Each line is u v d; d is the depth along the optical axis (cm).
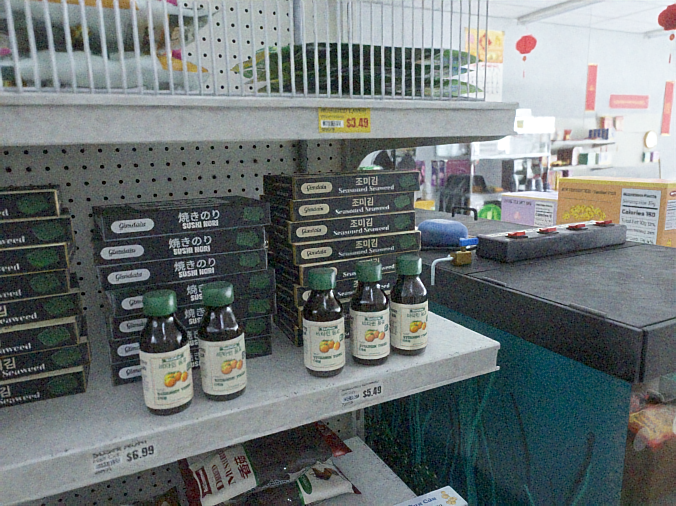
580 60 689.4
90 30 45.5
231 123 45.4
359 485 93.6
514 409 77.0
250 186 92.0
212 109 44.5
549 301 67.6
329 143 97.5
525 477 76.6
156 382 49.1
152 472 92.8
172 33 48.9
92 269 82.6
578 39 681.3
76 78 43.9
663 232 124.7
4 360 52.6
